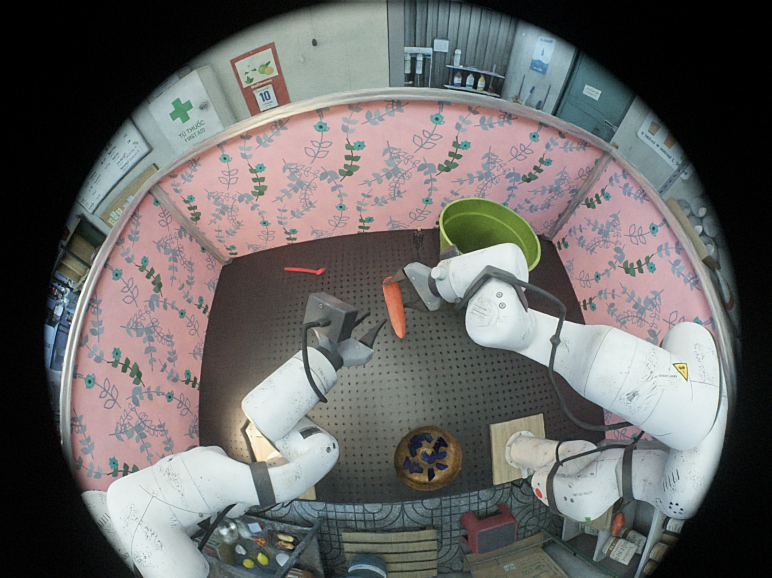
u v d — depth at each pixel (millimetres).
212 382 684
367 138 457
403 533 1103
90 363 209
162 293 498
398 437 630
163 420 460
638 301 437
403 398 665
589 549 727
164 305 511
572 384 204
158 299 481
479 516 1172
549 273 796
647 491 123
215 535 908
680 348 97
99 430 202
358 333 729
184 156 306
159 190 367
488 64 1102
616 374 133
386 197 687
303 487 230
